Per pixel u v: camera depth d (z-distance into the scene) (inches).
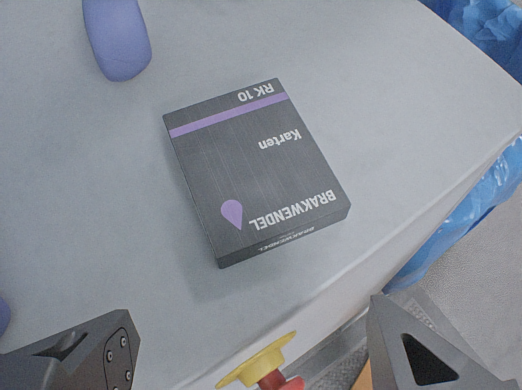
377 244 7.83
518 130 9.16
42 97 9.60
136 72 9.16
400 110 9.34
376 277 15.17
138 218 8.08
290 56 10.13
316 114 9.27
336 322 22.33
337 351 43.64
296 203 7.52
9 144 8.95
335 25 10.70
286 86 9.66
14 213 8.11
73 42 10.51
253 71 9.88
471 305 45.97
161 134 9.02
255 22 10.74
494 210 51.84
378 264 11.84
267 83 8.87
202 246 7.81
